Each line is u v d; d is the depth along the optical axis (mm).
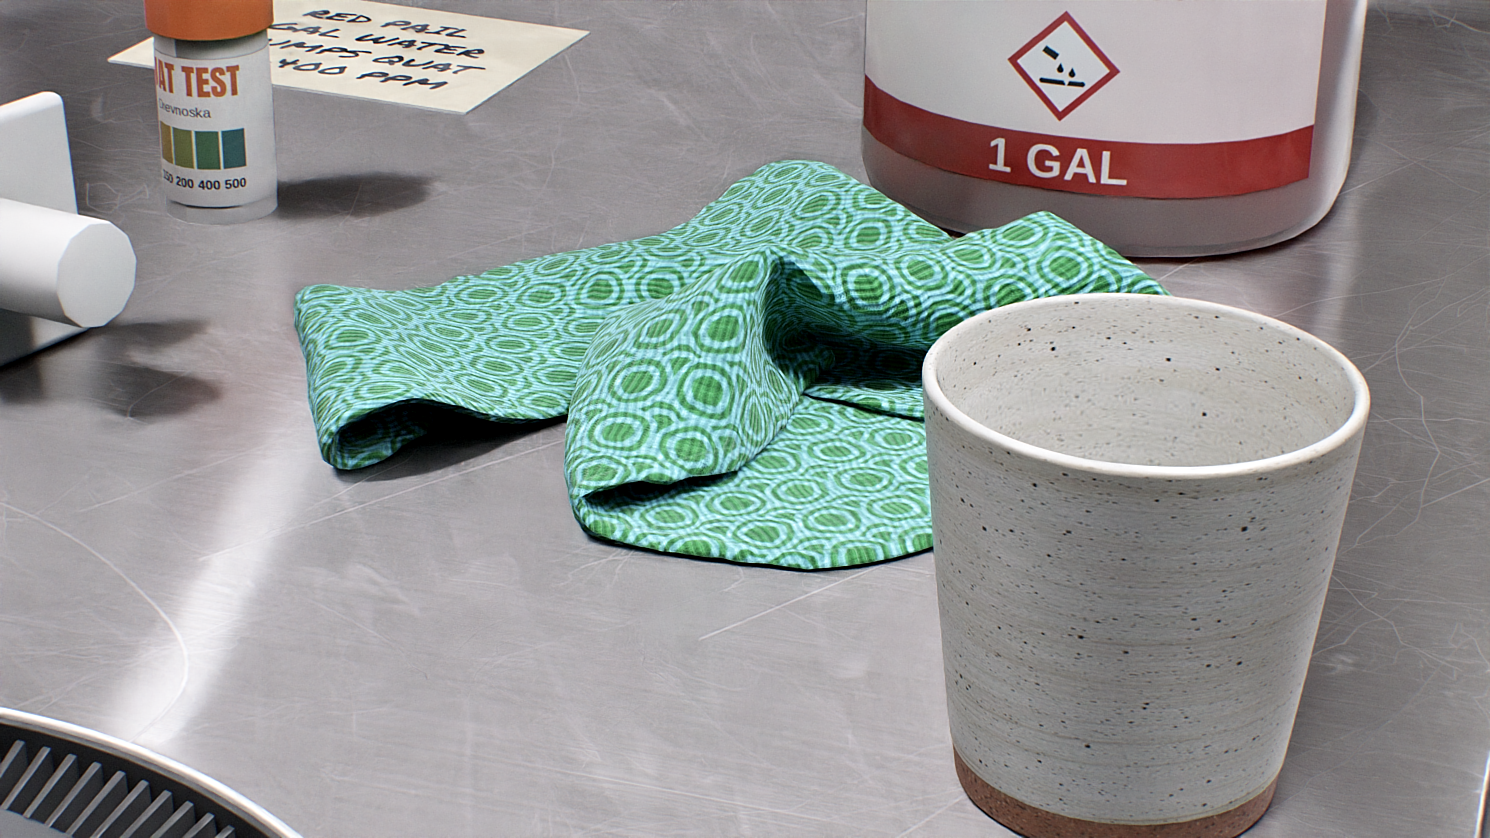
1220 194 850
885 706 623
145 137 949
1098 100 839
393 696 624
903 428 743
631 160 936
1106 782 561
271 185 885
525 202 900
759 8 1092
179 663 636
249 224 879
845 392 758
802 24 1074
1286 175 859
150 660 637
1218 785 565
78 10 1077
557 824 579
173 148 872
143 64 1016
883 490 711
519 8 1087
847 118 977
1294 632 557
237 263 850
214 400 762
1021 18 836
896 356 782
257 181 878
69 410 755
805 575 678
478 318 805
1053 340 599
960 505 552
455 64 1021
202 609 658
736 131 964
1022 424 600
